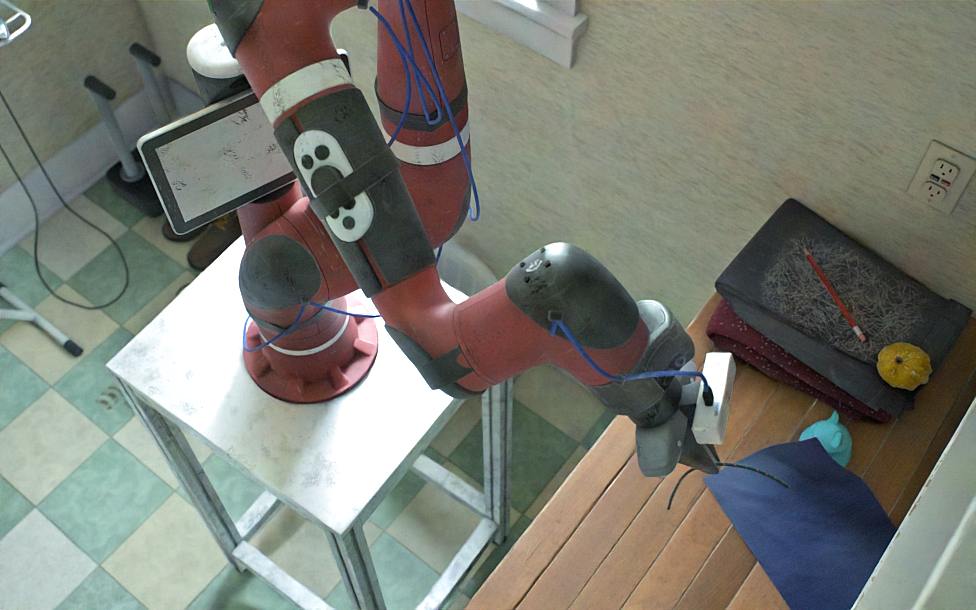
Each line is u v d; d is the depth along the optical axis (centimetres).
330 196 93.7
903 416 149.5
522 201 222.5
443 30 108.6
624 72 174.2
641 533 140.0
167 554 234.0
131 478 244.5
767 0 145.3
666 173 185.2
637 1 161.3
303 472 148.0
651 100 174.7
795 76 151.4
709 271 196.8
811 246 156.5
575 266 89.1
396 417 152.7
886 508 141.7
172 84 297.9
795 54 148.6
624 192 197.0
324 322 145.2
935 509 100.9
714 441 95.7
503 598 135.3
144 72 270.4
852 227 164.8
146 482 243.9
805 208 160.0
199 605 227.4
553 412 253.2
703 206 184.9
